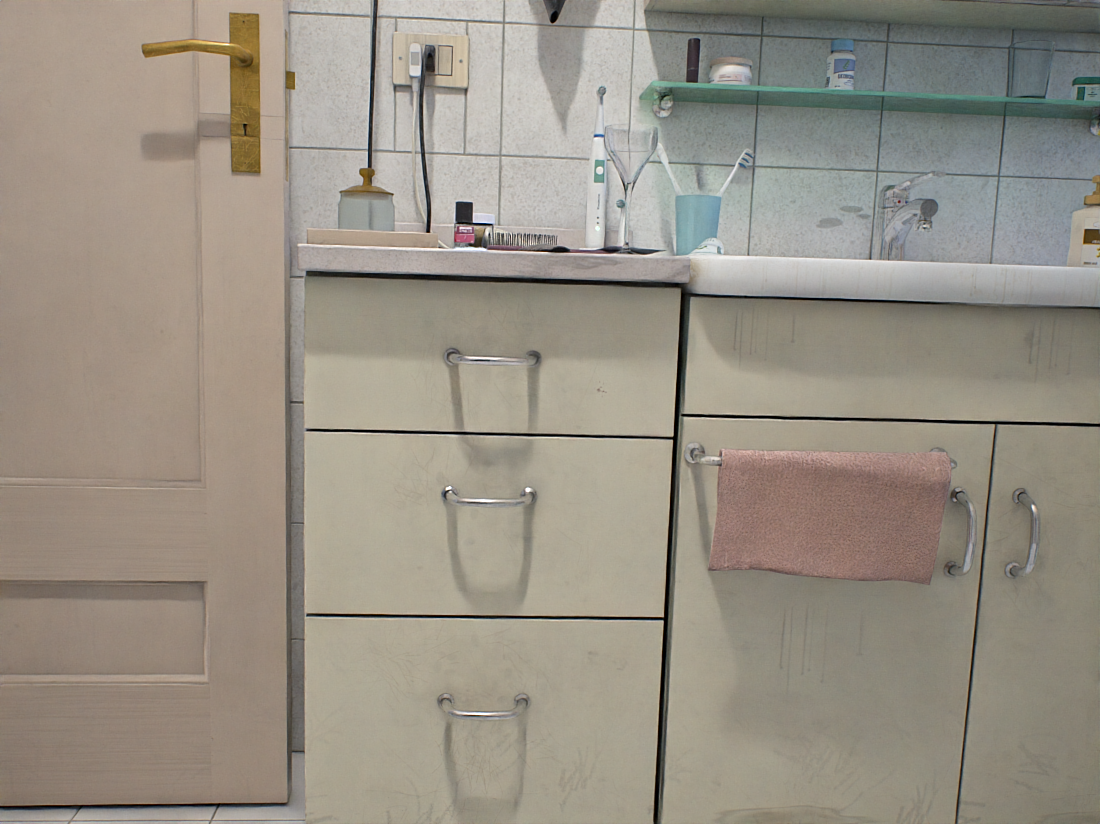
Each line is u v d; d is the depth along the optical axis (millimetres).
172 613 1425
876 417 1173
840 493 1116
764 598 1198
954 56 1535
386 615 1182
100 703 1422
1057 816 1266
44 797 1436
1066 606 1224
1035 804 1261
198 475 1399
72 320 1354
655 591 1189
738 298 1143
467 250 1082
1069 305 1135
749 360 1154
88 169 1327
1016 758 1250
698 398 1157
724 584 1193
